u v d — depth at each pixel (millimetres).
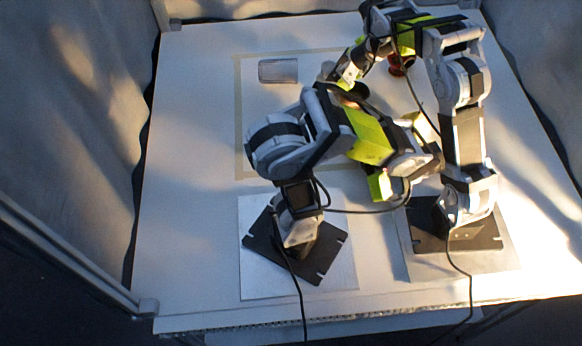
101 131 794
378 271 805
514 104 1028
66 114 653
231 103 1046
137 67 1020
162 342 1562
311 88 531
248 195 892
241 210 872
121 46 938
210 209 885
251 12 1213
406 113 955
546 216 860
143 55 1039
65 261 519
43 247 475
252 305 774
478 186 694
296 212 663
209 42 1173
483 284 789
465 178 704
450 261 762
